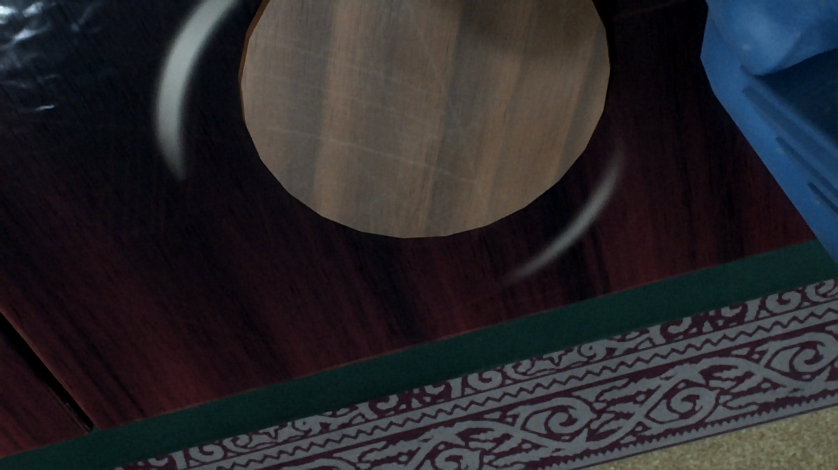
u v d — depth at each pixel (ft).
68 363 0.922
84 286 0.861
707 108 0.798
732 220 0.883
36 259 0.835
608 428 4.252
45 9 0.687
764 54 0.214
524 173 0.800
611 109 0.790
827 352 4.053
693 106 0.796
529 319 1.784
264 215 0.827
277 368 0.954
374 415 4.041
